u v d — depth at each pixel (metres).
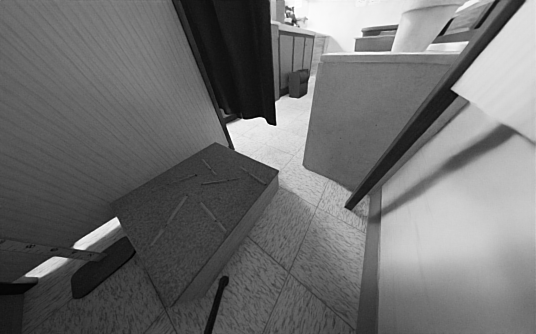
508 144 0.201
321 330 0.348
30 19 0.291
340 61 0.400
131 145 0.509
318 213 0.599
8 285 0.387
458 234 0.217
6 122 0.309
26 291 0.419
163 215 0.431
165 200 0.475
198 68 0.605
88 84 0.382
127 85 0.445
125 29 0.401
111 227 0.573
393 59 0.336
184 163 0.632
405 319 0.241
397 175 0.497
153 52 0.468
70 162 0.405
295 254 0.481
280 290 0.409
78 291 0.408
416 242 0.290
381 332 0.279
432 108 0.258
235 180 0.541
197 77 0.615
